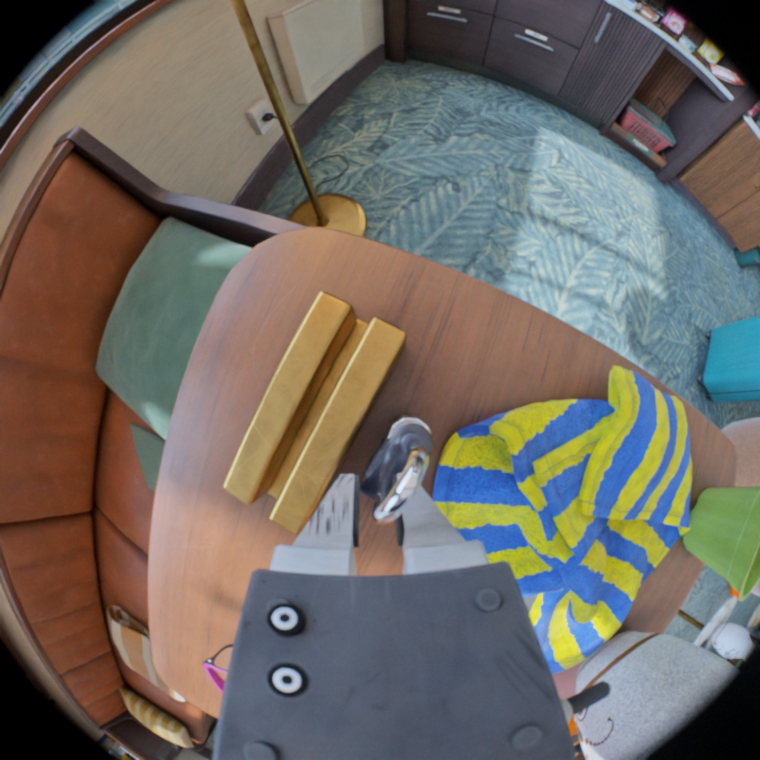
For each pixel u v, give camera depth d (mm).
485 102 1033
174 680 152
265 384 182
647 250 934
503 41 724
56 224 232
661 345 893
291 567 72
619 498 140
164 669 155
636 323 906
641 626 144
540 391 175
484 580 57
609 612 138
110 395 489
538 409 157
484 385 177
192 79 378
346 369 145
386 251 187
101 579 443
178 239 398
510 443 141
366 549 170
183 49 275
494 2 483
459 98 1038
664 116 714
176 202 412
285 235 191
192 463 178
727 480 154
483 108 1028
